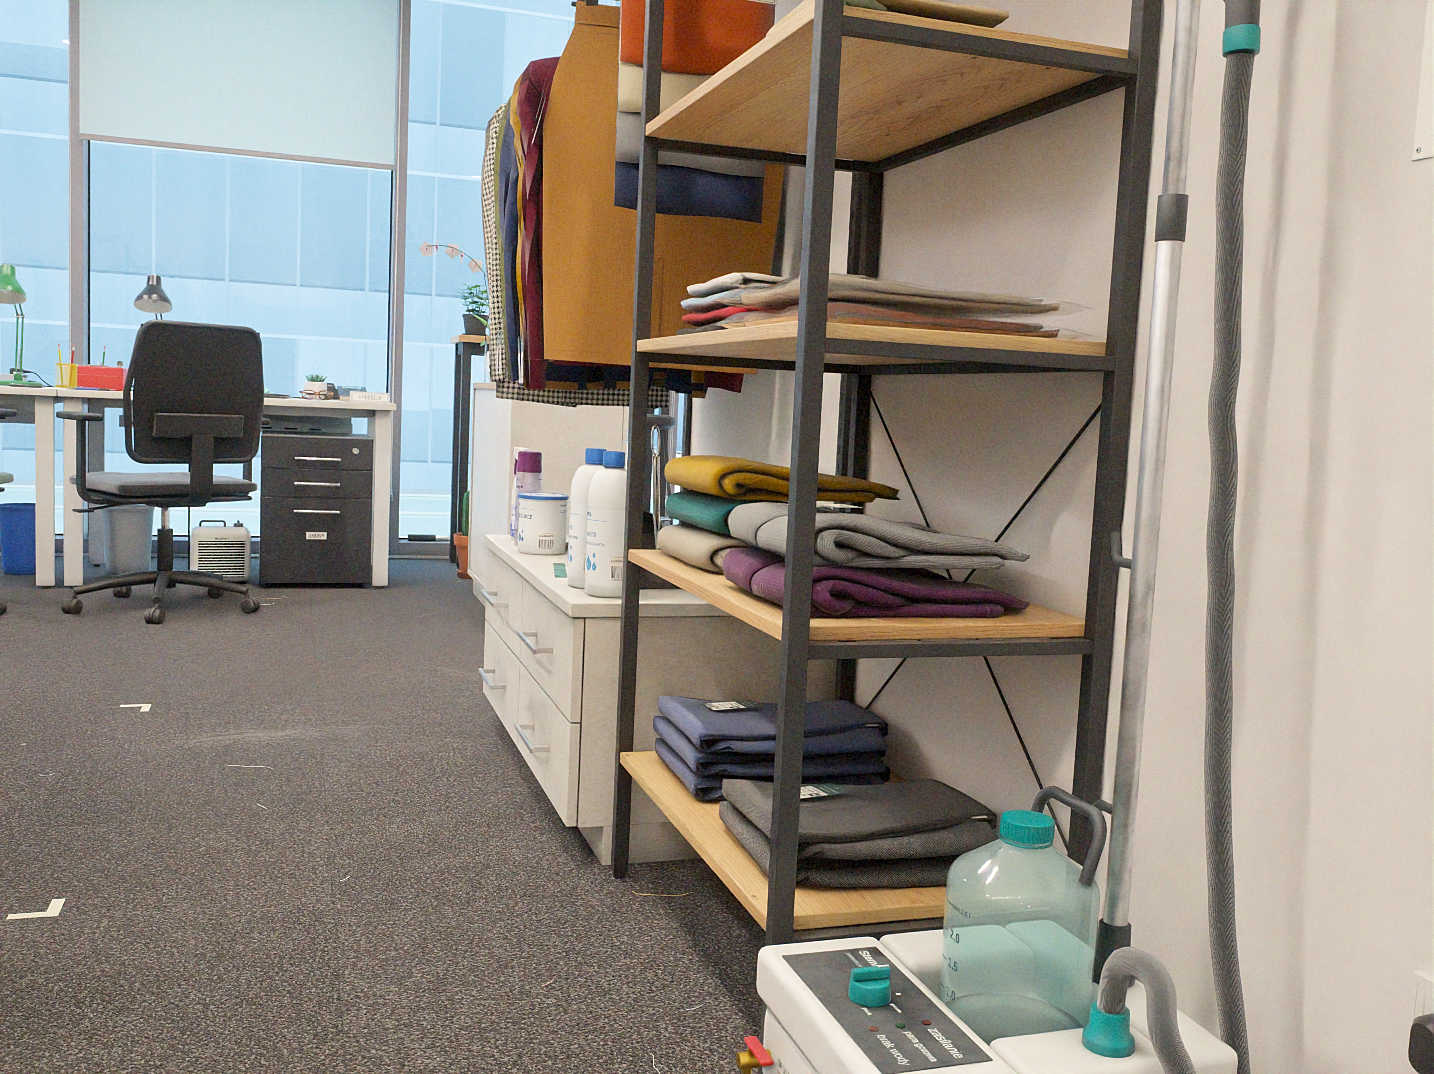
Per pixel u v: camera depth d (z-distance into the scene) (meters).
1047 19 1.724
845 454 2.309
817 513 1.606
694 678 2.252
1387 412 1.179
